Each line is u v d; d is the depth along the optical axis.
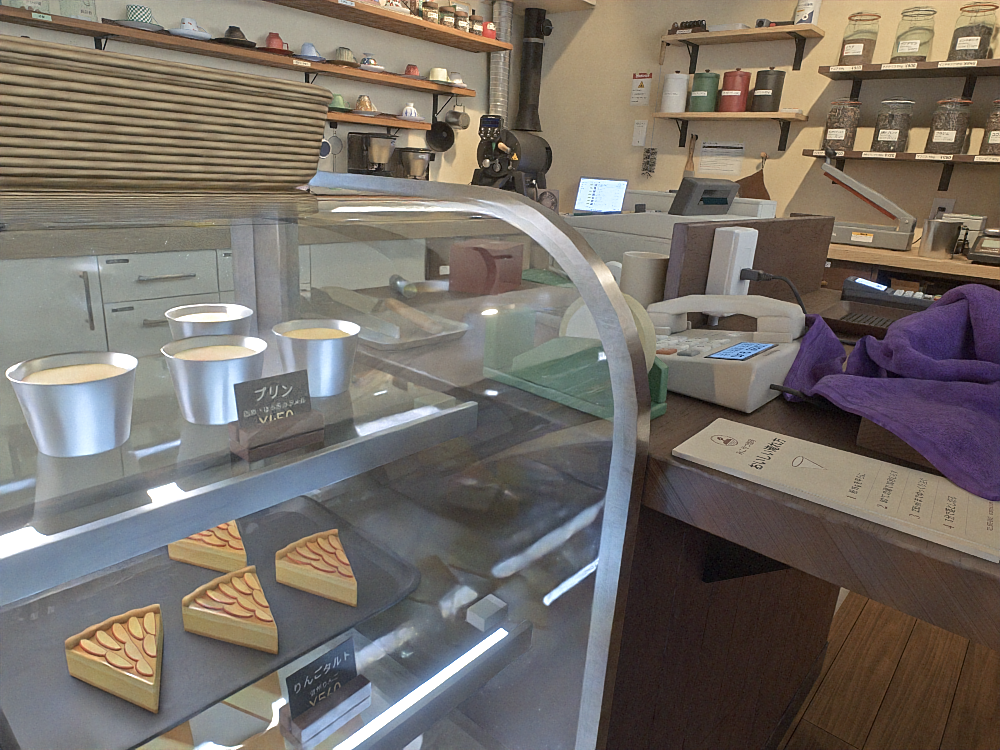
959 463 0.490
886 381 0.596
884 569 0.419
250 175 0.469
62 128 0.372
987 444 0.508
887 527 0.428
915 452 0.529
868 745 1.381
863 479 0.483
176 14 2.310
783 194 2.893
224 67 2.475
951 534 0.413
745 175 2.983
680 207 1.200
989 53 2.352
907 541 0.413
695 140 3.082
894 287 2.288
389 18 2.689
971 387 0.564
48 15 1.921
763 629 1.002
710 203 1.238
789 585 1.068
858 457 0.521
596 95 3.395
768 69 2.837
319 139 0.508
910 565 0.409
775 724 1.294
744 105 2.839
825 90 2.711
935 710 1.486
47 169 0.374
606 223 1.298
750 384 0.602
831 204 2.776
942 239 2.169
